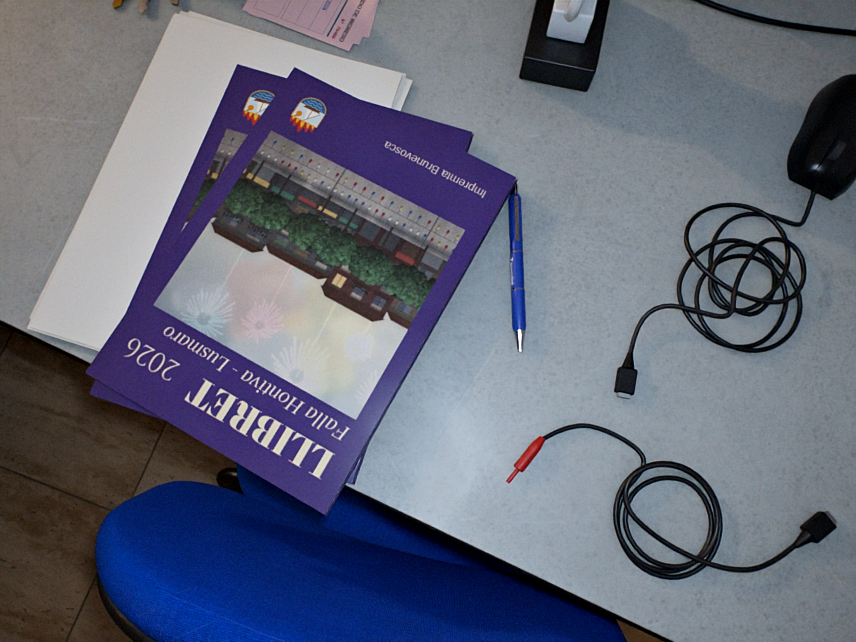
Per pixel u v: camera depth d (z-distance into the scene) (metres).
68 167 0.540
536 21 0.534
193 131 0.541
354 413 0.472
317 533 0.626
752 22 0.568
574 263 0.516
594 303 0.508
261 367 0.481
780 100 0.549
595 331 0.502
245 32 0.563
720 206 0.522
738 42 0.563
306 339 0.485
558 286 0.511
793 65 0.557
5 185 0.536
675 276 0.512
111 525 0.469
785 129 0.542
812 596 0.455
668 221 0.523
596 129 0.544
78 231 0.520
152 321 0.490
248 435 0.469
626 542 0.465
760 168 0.534
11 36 0.571
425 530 0.749
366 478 0.477
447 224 0.507
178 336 0.487
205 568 0.462
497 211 0.510
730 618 0.452
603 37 0.565
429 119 0.535
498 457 0.480
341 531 0.751
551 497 0.473
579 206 0.527
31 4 0.579
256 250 0.503
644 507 0.470
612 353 0.498
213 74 0.554
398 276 0.497
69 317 0.503
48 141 0.546
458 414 0.488
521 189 0.531
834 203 0.526
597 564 0.461
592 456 0.479
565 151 0.539
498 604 0.543
